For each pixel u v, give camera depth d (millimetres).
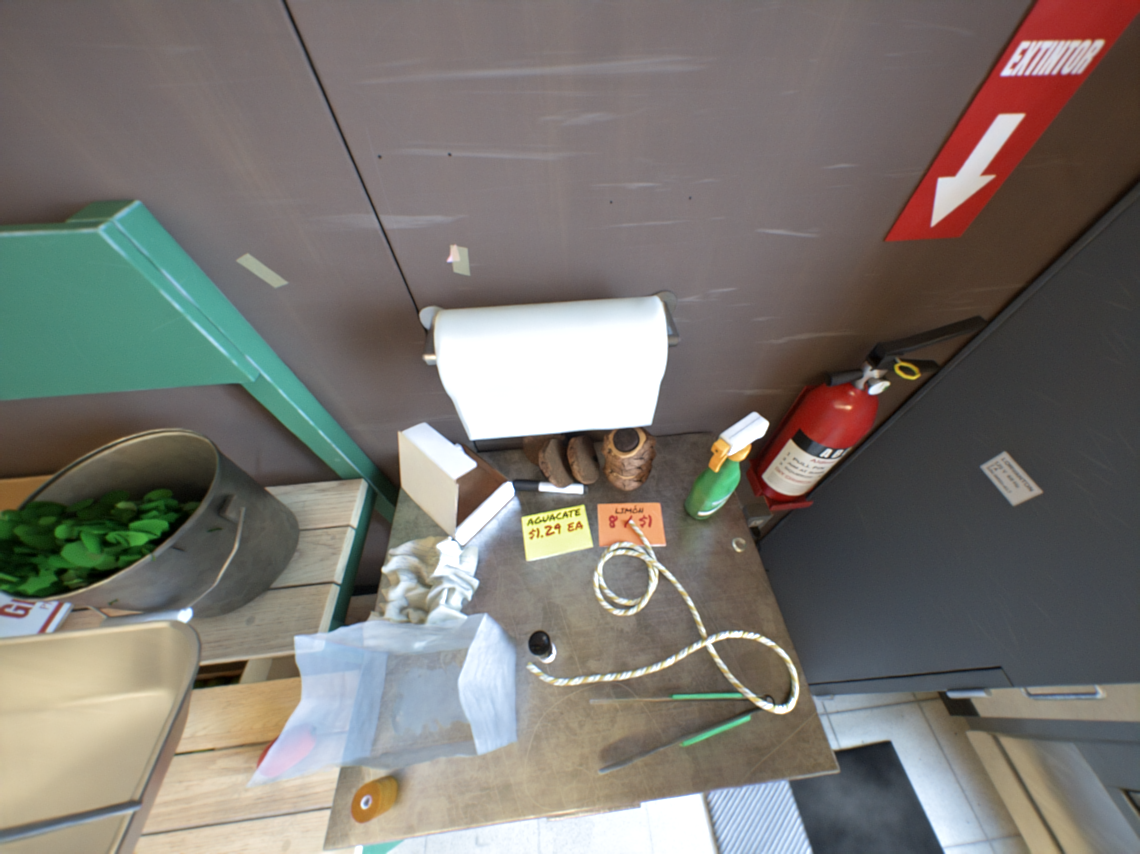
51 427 555
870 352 533
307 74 290
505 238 406
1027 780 1042
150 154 318
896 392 717
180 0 255
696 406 684
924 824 1007
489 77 303
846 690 963
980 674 634
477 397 426
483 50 290
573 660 511
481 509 597
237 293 423
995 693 1028
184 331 386
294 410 520
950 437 648
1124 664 462
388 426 636
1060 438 504
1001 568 587
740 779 440
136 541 383
